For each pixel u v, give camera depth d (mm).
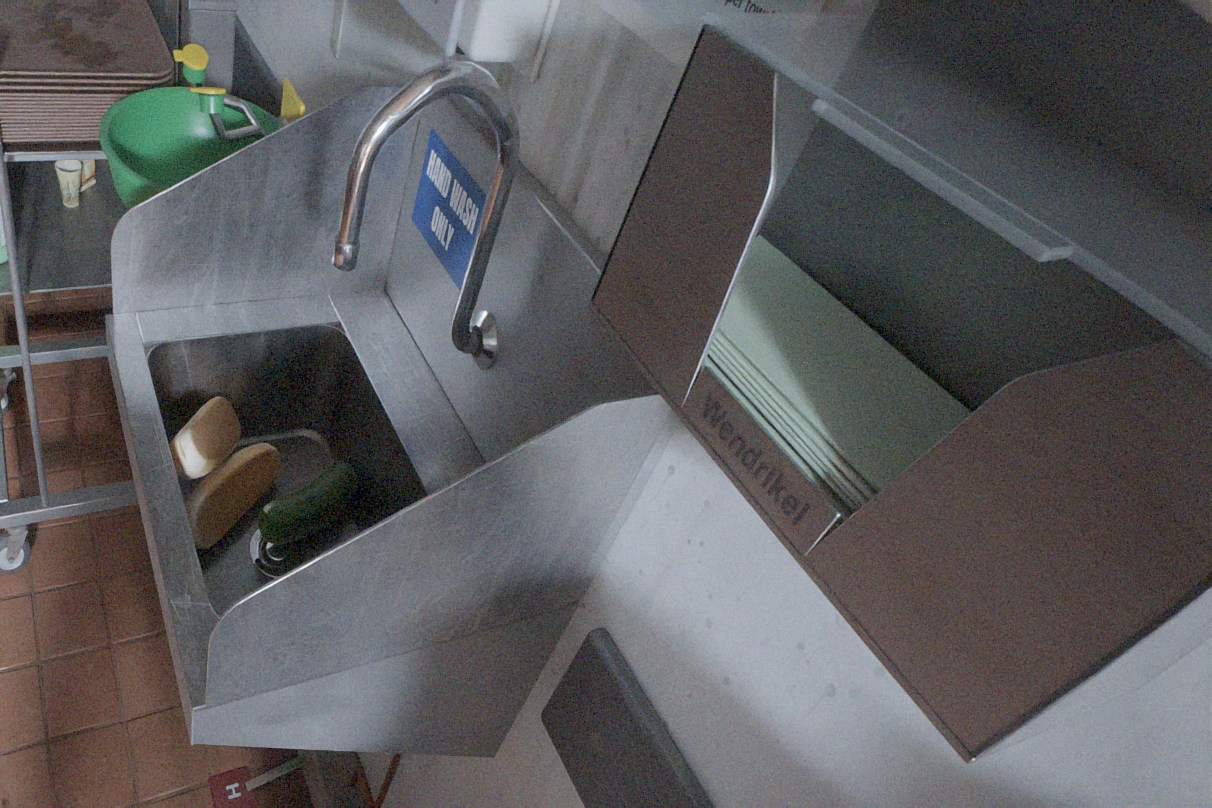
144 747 1482
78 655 1581
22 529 1592
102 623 1636
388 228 860
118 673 1572
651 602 586
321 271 865
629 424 511
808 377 360
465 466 744
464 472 738
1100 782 343
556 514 551
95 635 1615
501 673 701
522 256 653
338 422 890
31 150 1161
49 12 1271
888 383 364
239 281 834
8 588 1654
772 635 488
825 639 455
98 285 1953
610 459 530
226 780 1270
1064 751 354
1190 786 315
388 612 553
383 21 873
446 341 791
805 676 470
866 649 432
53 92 1132
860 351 377
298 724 619
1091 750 345
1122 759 335
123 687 1554
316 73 1076
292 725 616
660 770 571
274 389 881
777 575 479
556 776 733
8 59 1138
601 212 585
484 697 722
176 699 1556
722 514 513
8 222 1186
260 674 544
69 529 1775
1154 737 324
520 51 613
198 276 812
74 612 1641
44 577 1685
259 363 852
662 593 574
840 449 329
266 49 1261
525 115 656
